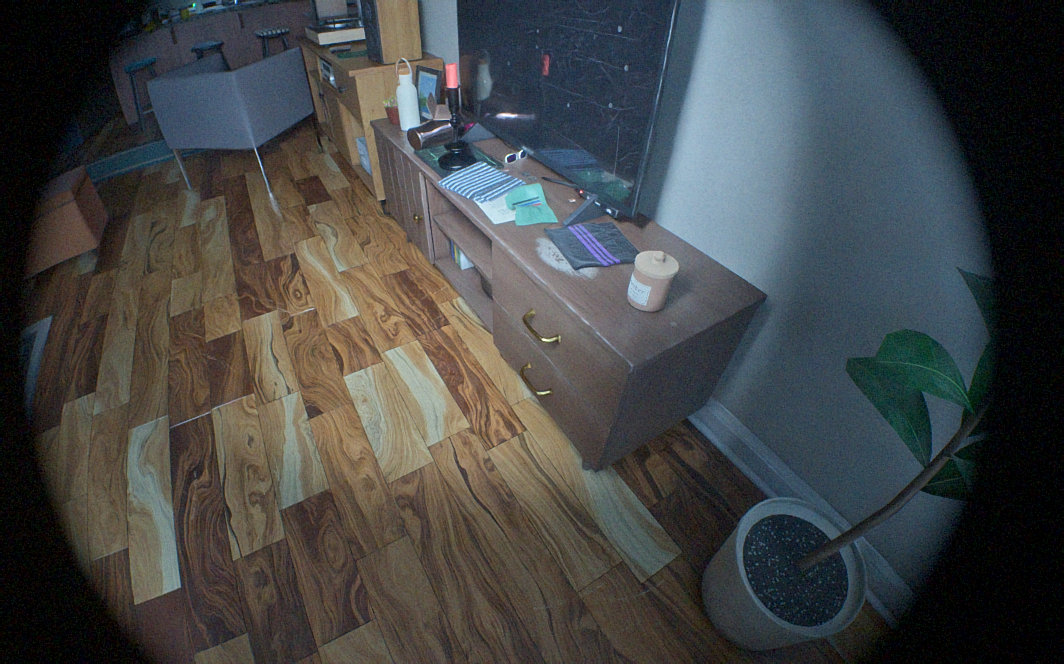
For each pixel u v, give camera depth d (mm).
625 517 1143
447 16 1849
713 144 990
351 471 1230
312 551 1058
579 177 1152
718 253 1094
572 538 1102
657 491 1198
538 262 1005
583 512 1154
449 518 1137
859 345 844
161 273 1934
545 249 1046
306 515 1128
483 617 961
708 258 1031
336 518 1126
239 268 1959
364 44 2237
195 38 3802
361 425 1346
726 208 1025
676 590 1003
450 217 1585
